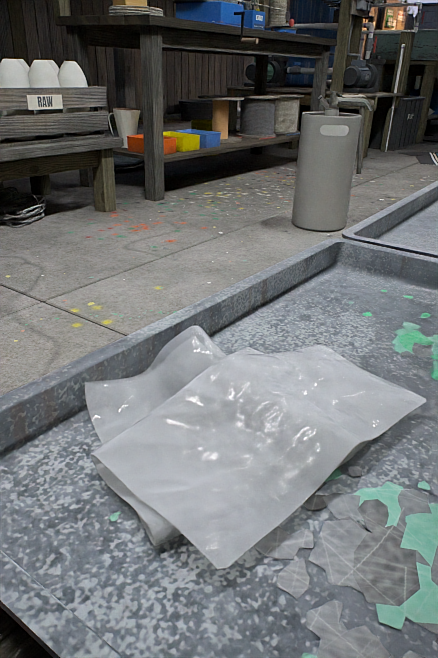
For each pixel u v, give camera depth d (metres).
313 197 2.198
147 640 0.192
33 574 0.215
